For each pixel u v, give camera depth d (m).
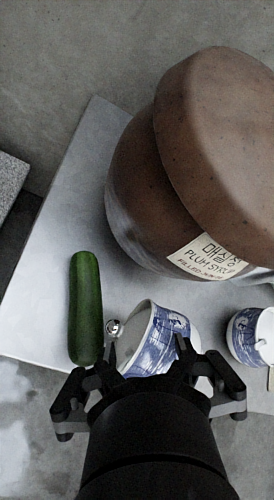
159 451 0.115
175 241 0.282
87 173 0.453
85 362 0.327
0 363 0.815
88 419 0.179
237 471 1.113
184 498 0.091
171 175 0.233
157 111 0.241
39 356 0.351
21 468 0.760
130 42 0.452
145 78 0.510
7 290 0.353
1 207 0.682
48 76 0.548
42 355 0.353
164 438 0.123
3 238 0.911
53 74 0.541
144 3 0.390
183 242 0.280
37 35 0.470
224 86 0.228
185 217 0.265
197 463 0.116
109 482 0.102
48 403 0.849
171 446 0.119
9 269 0.896
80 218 0.427
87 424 0.182
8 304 0.349
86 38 0.460
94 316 0.351
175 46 0.442
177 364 0.216
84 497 0.103
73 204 0.427
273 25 0.373
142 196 0.280
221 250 0.277
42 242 0.390
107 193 0.355
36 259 0.380
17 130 0.716
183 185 0.229
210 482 0.102
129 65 0.492
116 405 0.153
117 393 0.188
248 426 1.200
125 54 0.474
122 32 0.439
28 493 0.747
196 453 0.119
